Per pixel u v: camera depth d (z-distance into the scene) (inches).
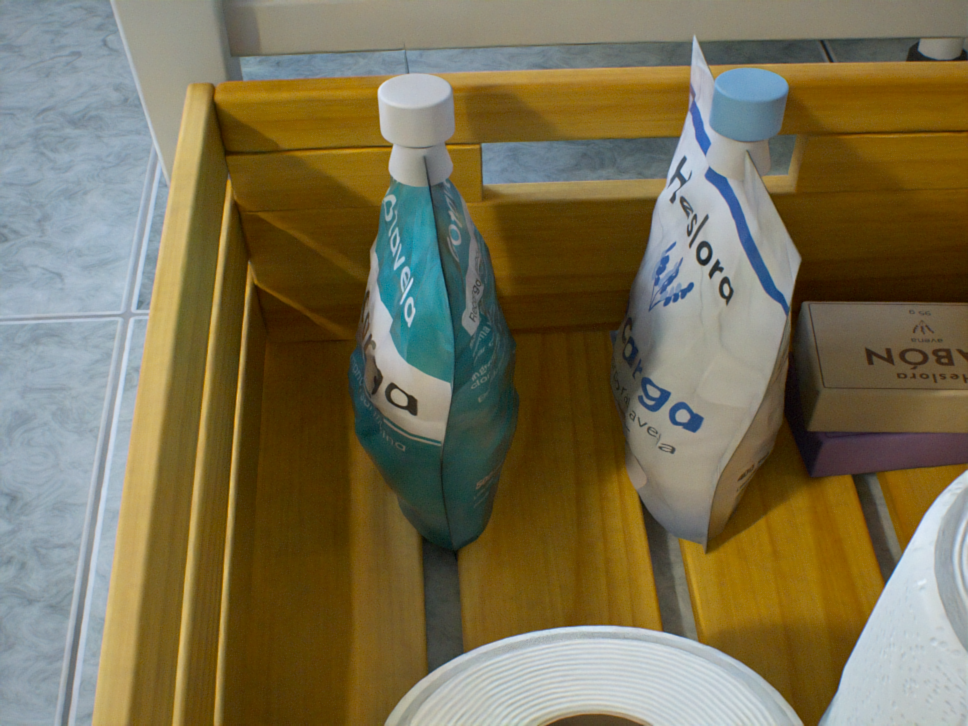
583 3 19.66
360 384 19.72
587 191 21.12
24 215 26.93
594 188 21.17
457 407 17.56
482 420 18.40
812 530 20.71
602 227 21.53
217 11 19.08
